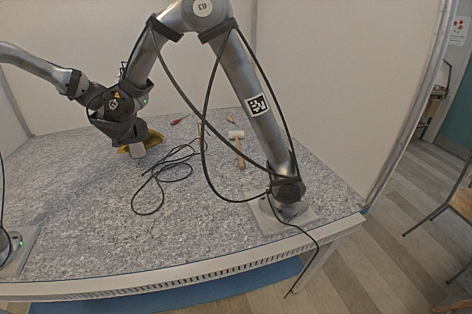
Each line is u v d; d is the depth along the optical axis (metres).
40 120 0.860
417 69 0.288
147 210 0.467
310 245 0.397
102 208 0.465
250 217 0.450
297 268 0.829
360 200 0.479
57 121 0.897
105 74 0.858
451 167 1.807
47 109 0.845
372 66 0.386
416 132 2.559
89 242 0.373
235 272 0.368
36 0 0.565
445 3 0.192
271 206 0.409
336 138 0.559
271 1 0.719
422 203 1.378
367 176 0.463
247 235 0.406
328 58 0.517
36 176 0.575
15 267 0.275
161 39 0.267
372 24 0.351
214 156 0.686
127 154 0.704
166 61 0.915
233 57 0.261
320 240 0.399
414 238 1.100
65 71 0.345
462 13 1.465
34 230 0.363
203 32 0.234
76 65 0.787
